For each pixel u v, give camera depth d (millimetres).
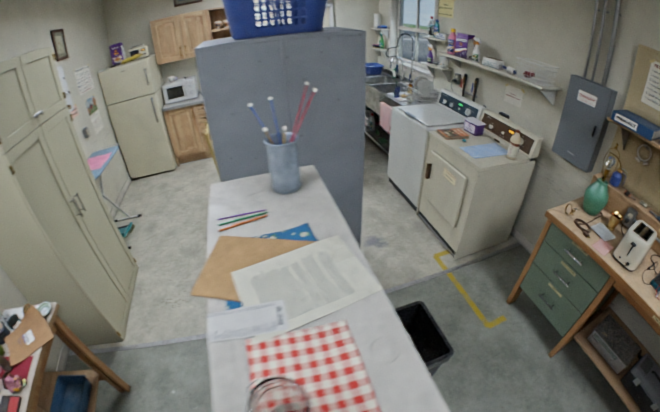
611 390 1306
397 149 3146
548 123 2046
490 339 1854
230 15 1121
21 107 1100
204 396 1606
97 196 1977
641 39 1074
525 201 2476
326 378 495
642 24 1026
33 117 1210
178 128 3858
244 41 1130
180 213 3214
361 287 670
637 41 1108
